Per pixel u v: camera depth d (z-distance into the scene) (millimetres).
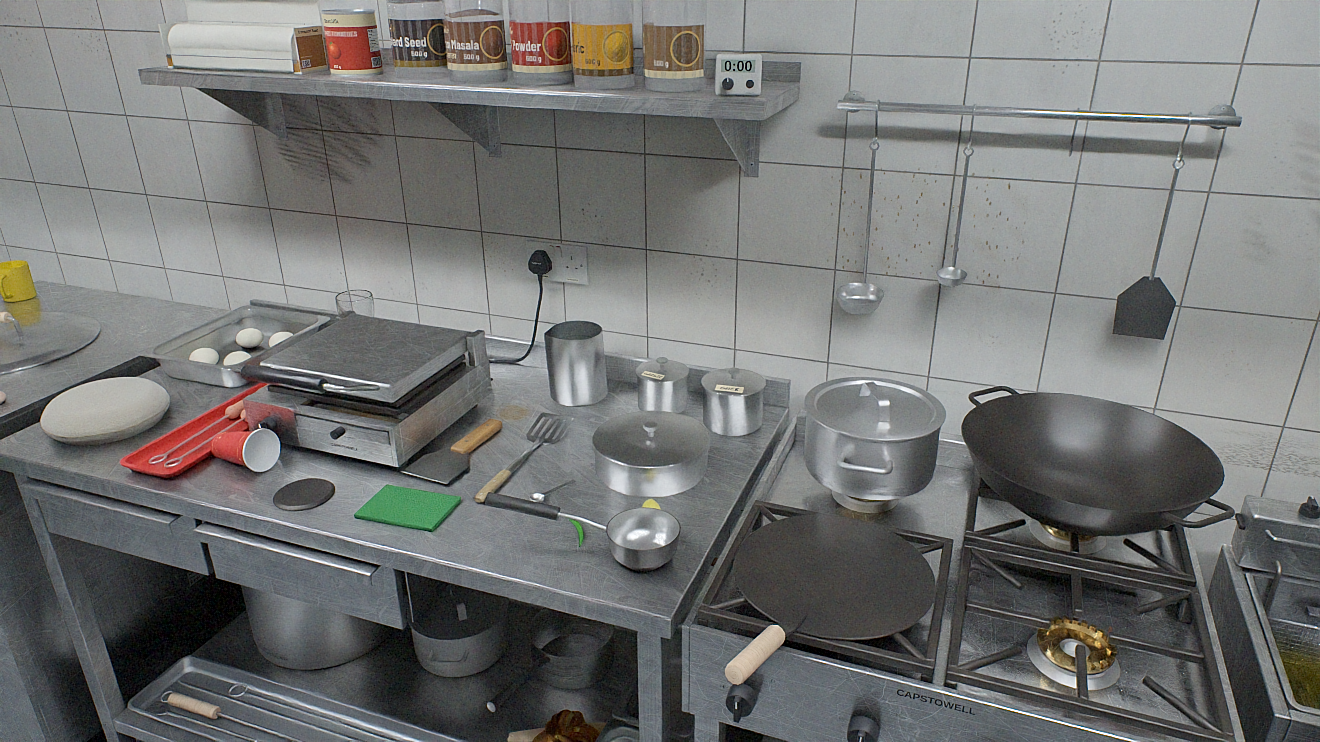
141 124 2275
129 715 2064
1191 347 1600
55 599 2008
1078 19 1466
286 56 1799
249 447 1722
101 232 2481
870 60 1602
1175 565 1460
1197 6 1405
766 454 1757
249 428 1750
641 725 1442
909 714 1198
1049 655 1240
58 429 1744
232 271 2363
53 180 2467
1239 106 1436
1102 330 1641
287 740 1989
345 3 1934
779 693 1266
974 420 1580
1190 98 1455
